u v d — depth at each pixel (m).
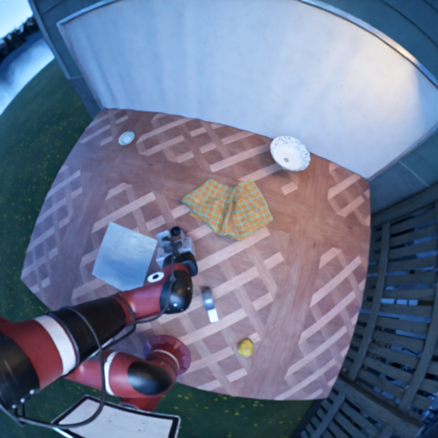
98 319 0.227
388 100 0.434
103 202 0.779
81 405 0.171
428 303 1.058
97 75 0.697
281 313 0.678
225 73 0.632
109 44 0.504
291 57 0.476
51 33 0.467
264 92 0.672
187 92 0.776
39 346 0.096
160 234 0.515
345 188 0.874
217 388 0.561
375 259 1.440
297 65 0.501
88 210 0.762
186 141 0.899
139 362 0.332
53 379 0.091
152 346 0.588
